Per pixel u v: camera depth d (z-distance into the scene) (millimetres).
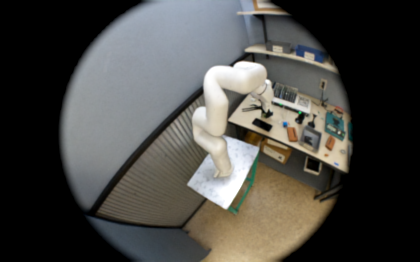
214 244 1112
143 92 515
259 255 864
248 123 969
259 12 514
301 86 969
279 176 1417
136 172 609
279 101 949
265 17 668
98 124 397
